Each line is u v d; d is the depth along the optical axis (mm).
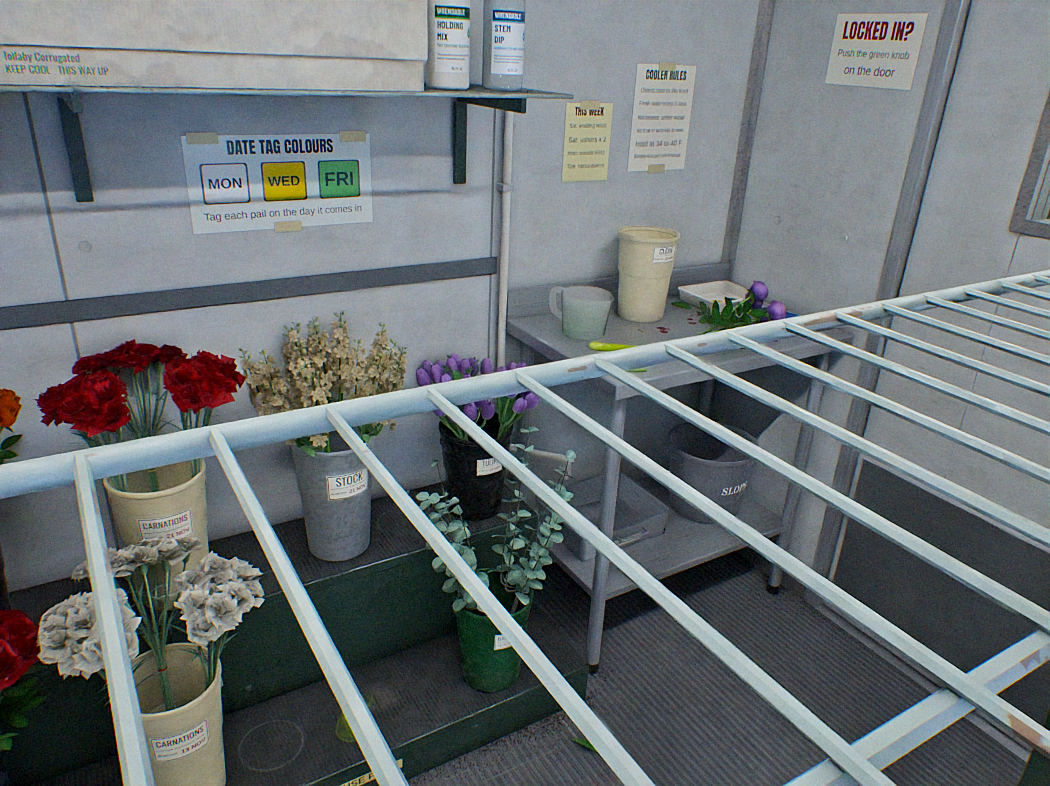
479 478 2008
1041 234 1745
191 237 1662
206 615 1359
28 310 1548
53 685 1582
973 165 1848
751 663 131
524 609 1839
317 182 1756
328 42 1381
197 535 1672
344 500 1811
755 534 166
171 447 192
